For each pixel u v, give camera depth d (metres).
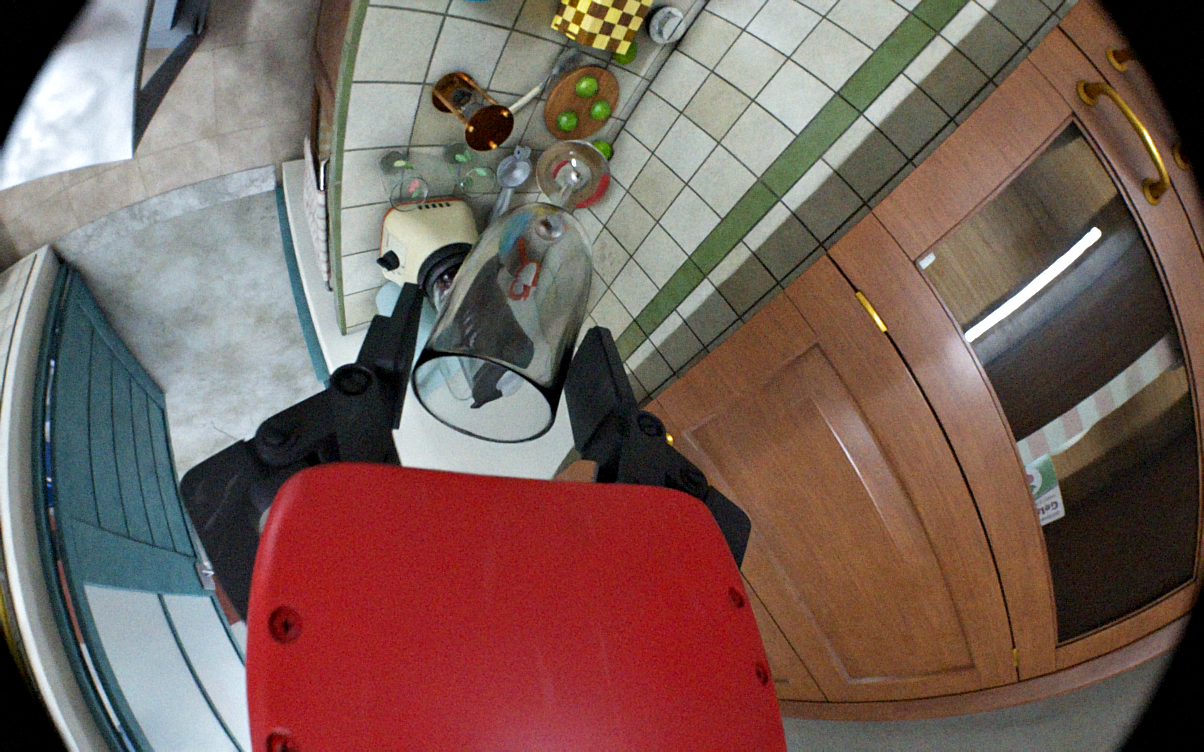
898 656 0.316
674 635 0.054
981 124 0.132
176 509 0.871
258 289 1.189
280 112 0.695
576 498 0.070
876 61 0.314
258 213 0.930
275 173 0.861
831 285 0.288
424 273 0.559
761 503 0.427
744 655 0.057
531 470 0.807
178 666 0.418
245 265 1.048
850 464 0.327
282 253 1.158
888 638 0.326
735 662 0.054
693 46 0.503
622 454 0.100
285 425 0.061
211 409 1.419
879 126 0.369
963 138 0.150
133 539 0.500
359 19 0.234
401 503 0.054
